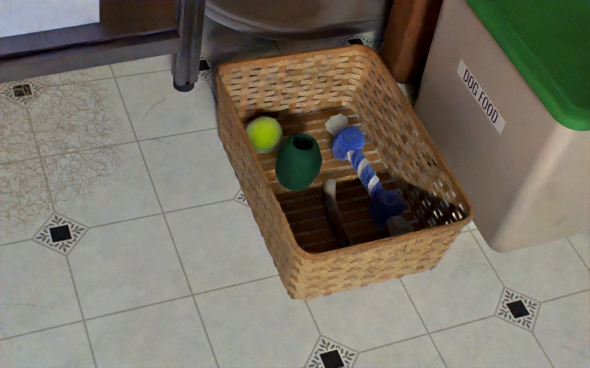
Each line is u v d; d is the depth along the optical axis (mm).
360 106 1660
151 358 1286
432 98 1591
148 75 1667
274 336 1342
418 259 1412
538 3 1384
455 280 1465
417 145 1496
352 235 1493
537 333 1421
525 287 1478
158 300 1352
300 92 1620
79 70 1648
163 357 1290
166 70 1684
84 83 1628
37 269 1354
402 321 1396
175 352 1299
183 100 1639
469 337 1396
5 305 1306
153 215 1455
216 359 1302
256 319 1357
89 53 1484
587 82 1275
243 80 1543
